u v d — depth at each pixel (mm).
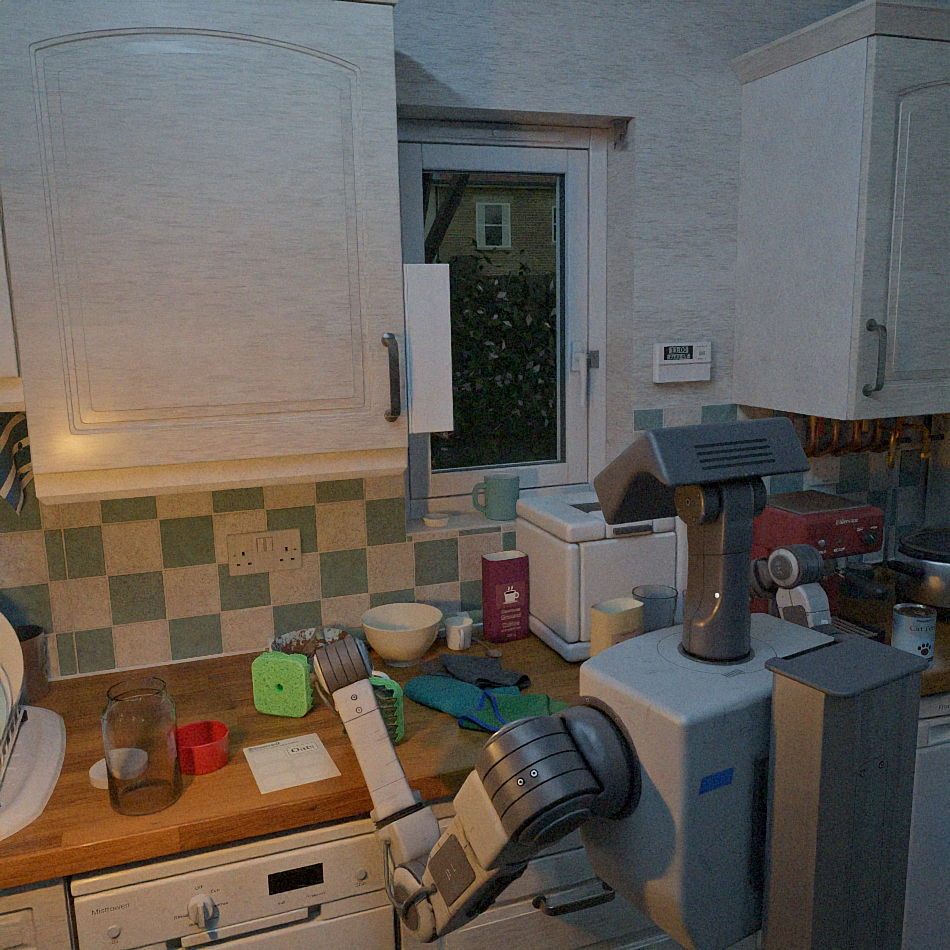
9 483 1543
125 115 1317
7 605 1666
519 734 860
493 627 1843
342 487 1844
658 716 837
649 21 1906
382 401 1521
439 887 1025
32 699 1614
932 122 1711
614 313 2093
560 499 1895
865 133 1678
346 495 1850
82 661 1728
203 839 1233
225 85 1356
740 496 905
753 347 2043
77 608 1709
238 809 1255
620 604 1662
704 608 938
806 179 1835
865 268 1716
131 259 1353
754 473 903
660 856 858
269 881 1287
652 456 876
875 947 837
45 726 1481
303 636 1775
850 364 1763
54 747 1424
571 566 1684
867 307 1733
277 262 1425
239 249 1402
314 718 1530
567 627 1709
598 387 2151
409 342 1525
